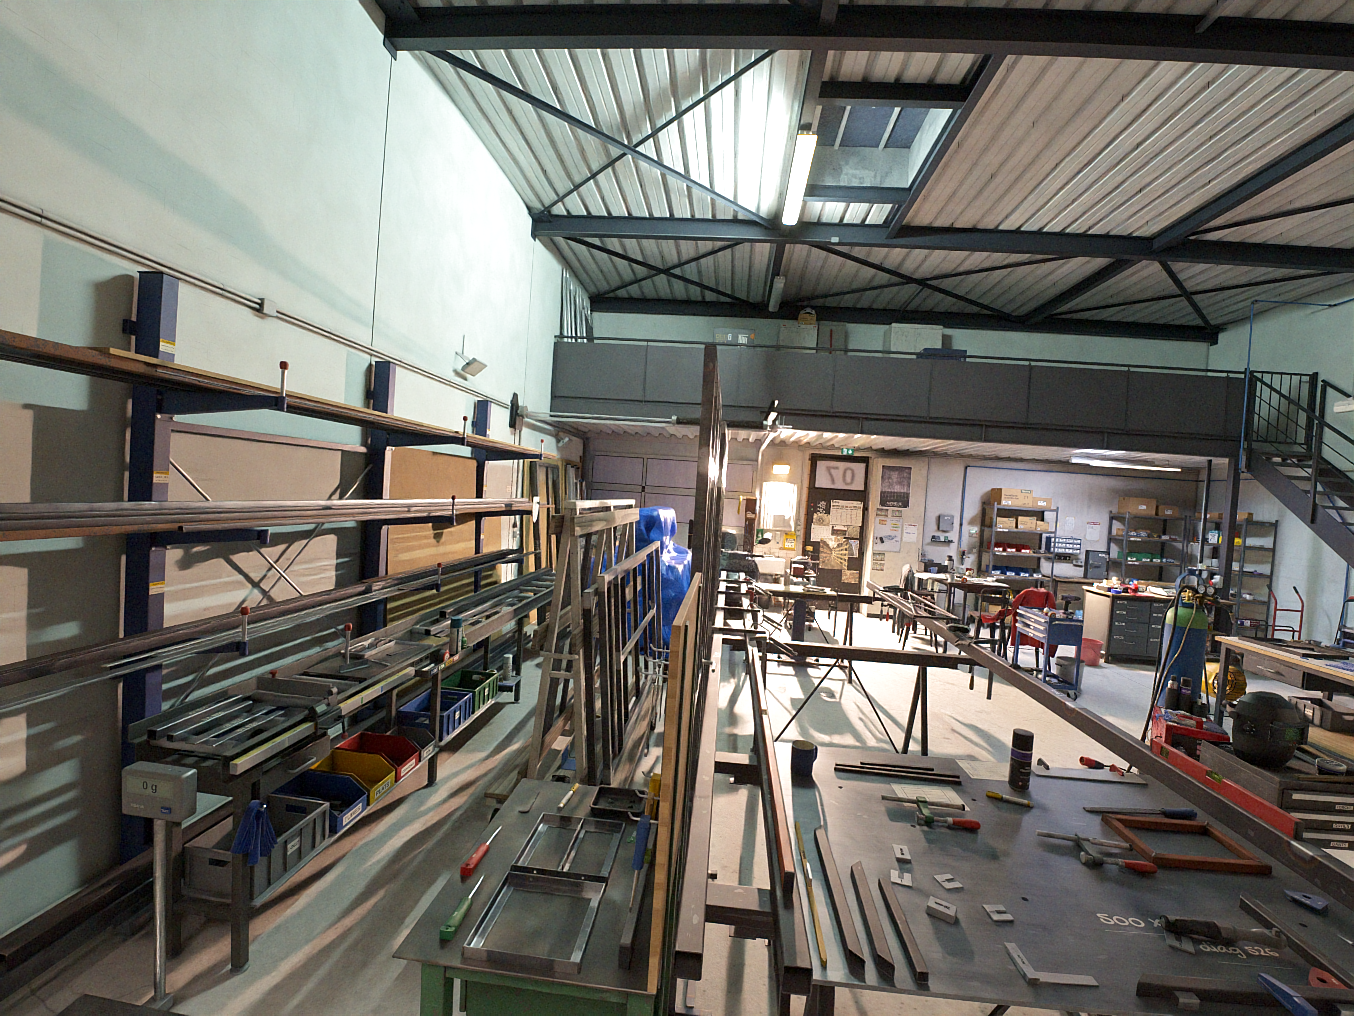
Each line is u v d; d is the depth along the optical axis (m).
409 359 4.608
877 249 7.336
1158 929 1.316
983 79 4.087
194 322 2.736
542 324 7.643
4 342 1.570
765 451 9.922
